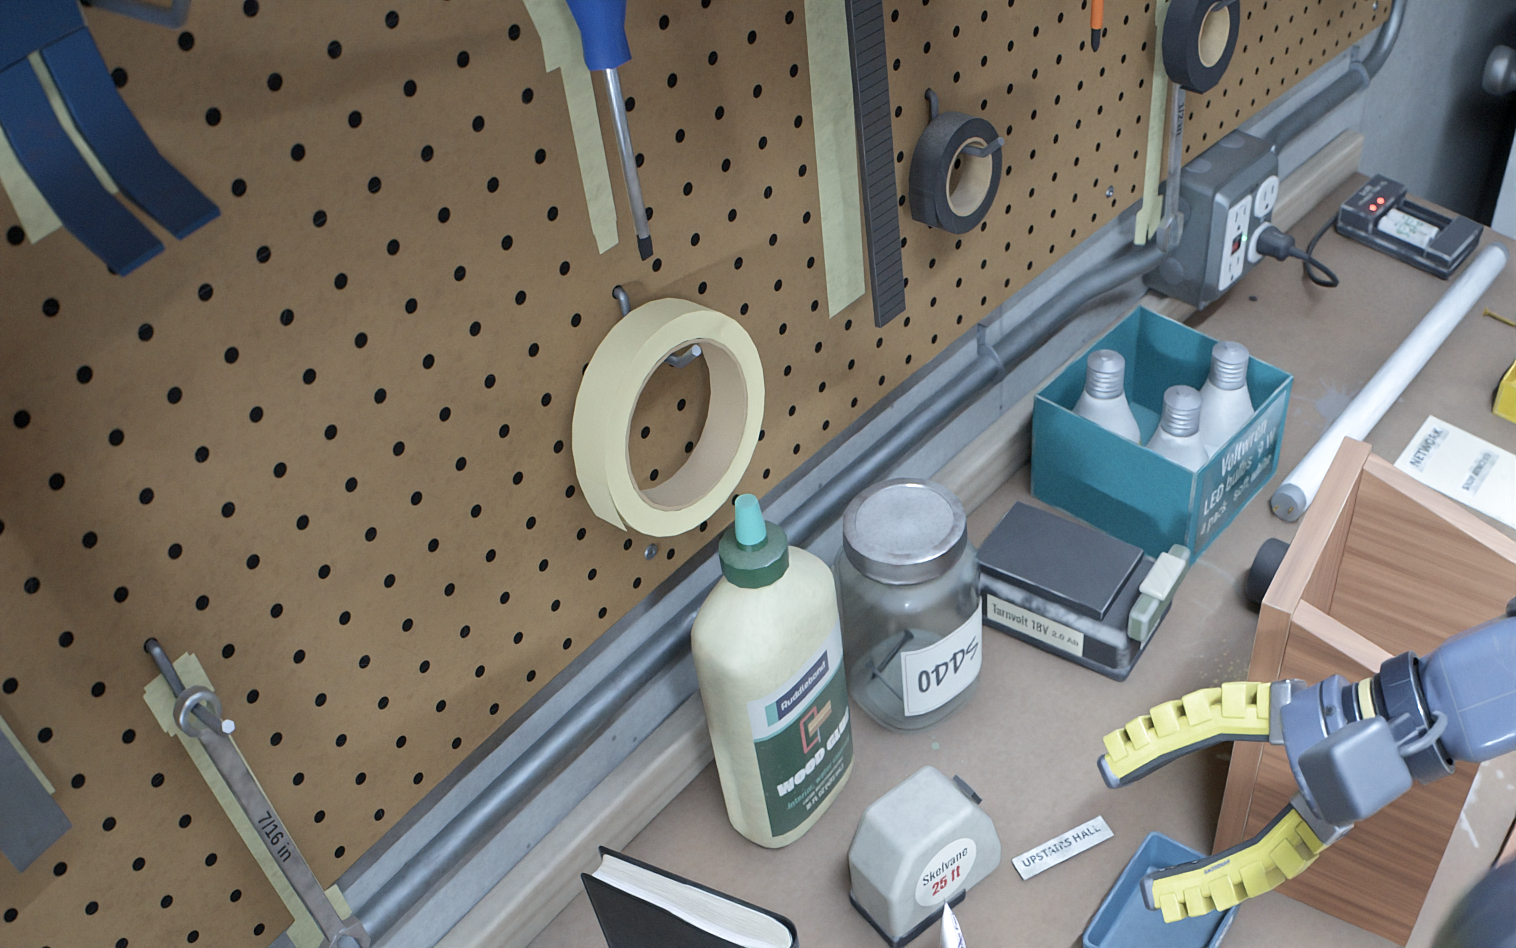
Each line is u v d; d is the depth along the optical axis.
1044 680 0.893
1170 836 0.829
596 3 0.461
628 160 0.521
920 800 0.747
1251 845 0.532
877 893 0.752
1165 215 0.951
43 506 0.407
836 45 0.619
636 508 0.622
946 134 0.692
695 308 0.600
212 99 0.388
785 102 0.613
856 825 0.827
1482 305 1.152
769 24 0.577
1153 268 0.999
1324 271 1.051
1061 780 0.849
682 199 0.592
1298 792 0.517
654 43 0.530
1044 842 0.824
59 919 0.486
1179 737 0.536
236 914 0.569
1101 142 0.864
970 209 0.735
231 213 0.415
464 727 0.644
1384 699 0.493
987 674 0.894
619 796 0.787
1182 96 0.883
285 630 0.523
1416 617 0.774
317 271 0.456
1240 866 0.533
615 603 0.697
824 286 0.710
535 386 0.577
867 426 0.852
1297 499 0.966
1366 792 0.416
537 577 0.638
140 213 0.387
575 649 0.687
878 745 0.860
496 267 0.525
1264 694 0.518
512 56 0.477
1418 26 1.275
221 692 0.509
